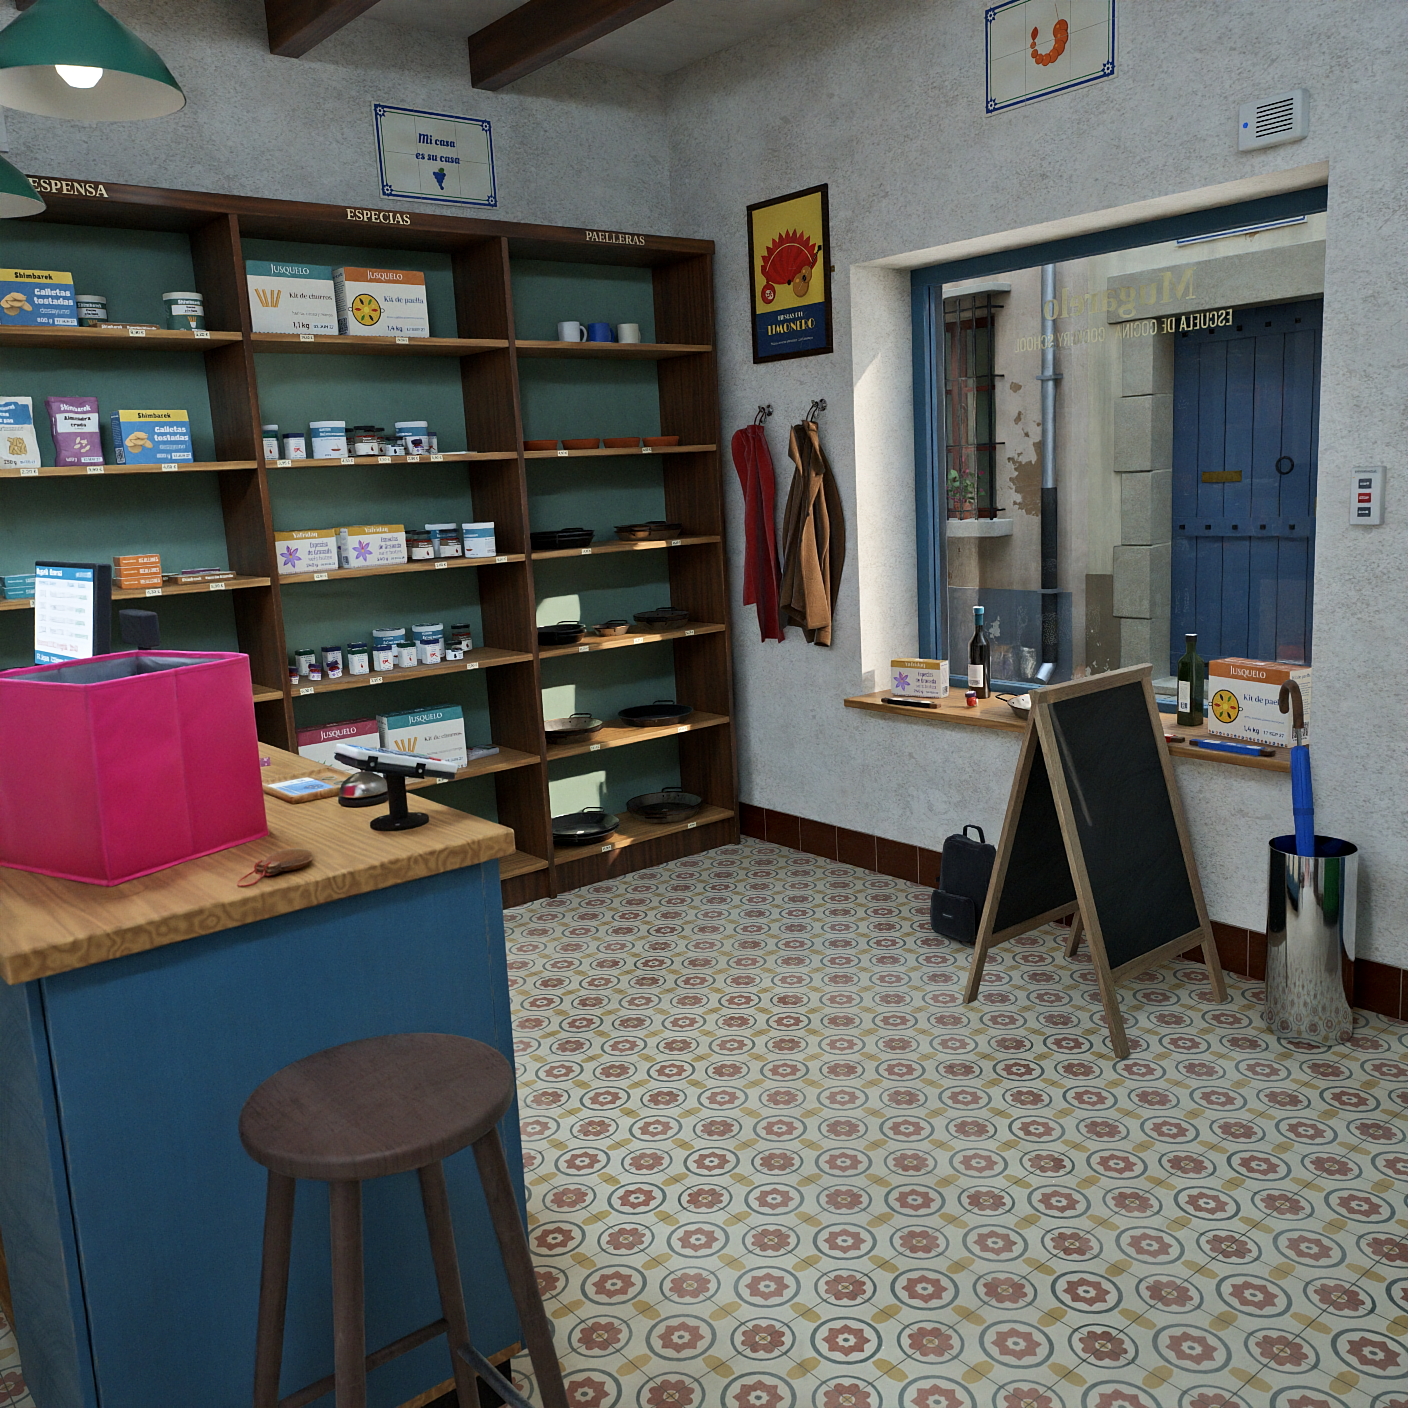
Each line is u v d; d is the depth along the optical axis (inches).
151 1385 67.14
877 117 164.29
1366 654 127.35
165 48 150.39
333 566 158.93
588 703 196.53
